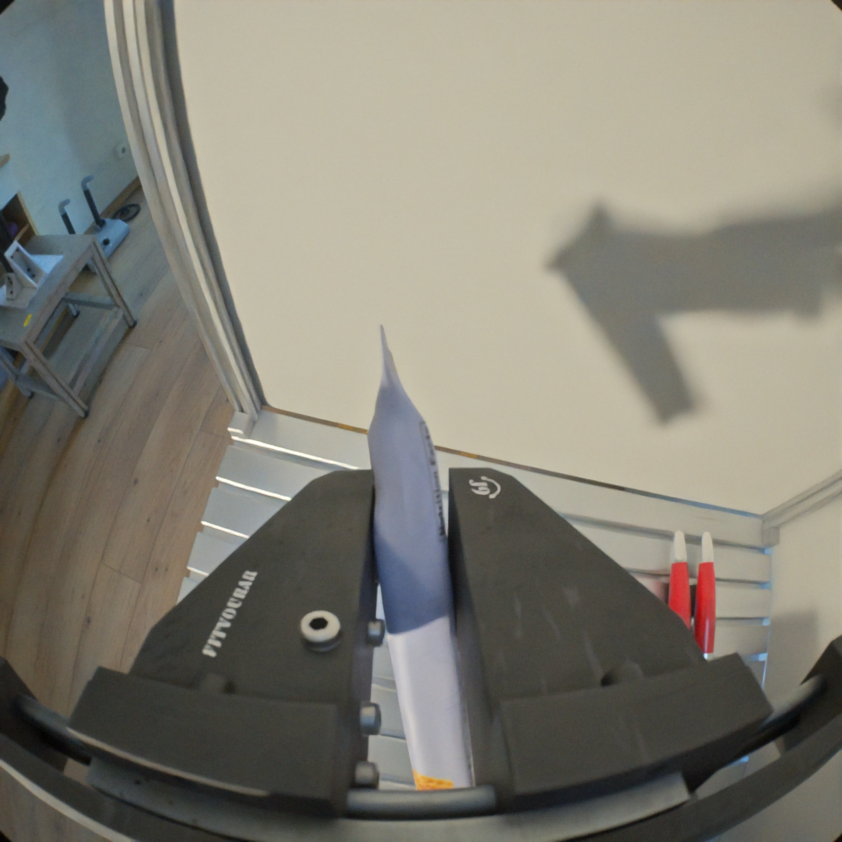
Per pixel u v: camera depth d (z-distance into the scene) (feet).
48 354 4.581
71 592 3.390
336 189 0.659
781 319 0.645
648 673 0.168
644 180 0.525
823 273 0.516
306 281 0.869
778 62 0.263
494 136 0.530
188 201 0.679
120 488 3.993
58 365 4.529
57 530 3.646
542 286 0.764
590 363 0.916
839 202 0.389
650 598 0.216
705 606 1.163
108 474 4.036
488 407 1.154
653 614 0.204
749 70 0.302
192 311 0.908
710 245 0.579
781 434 0.947
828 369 0.695
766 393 0.834
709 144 0.432
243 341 1.101
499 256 0.726
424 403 1.200
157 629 0.192
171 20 0.361
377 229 0.724
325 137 0.571
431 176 0.611
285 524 0.292
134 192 6.216
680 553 1.241
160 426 4.363
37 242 3.507
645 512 1.375
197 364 4.752
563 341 0.877
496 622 0.210
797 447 0.974
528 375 1.002
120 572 3.611
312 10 0.378
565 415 1.112
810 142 0.340
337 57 0.447
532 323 0.853
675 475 1.270
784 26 0.203
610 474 1.349
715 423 0.988
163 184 0.594
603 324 0.808
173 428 4.373
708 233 0.562
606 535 1.327
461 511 0.307
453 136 0.543
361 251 0.775
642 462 1.241
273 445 1.347
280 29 0.404
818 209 0.424
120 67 0.375
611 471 1.330
